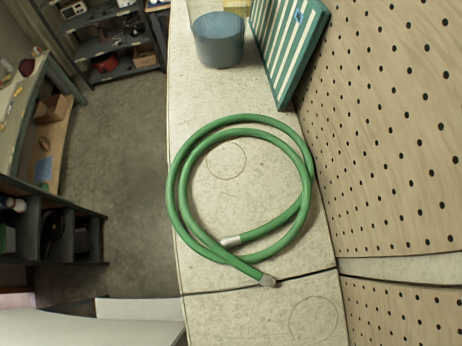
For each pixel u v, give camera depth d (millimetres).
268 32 393
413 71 130
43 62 1465
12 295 1499
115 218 1839
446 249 118
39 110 1921
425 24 103
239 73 443
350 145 247
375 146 200
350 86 223
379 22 148
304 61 290
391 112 167
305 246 325
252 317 289
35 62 1458
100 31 1840
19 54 1608
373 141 202
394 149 172
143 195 1915
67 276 1635
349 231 274
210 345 274
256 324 286
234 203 349
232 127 396
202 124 399
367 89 194
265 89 427
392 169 179
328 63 258
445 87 105
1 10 1144
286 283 306
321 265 314
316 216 341
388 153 181
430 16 96
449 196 116
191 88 429
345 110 244
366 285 234
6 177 792
